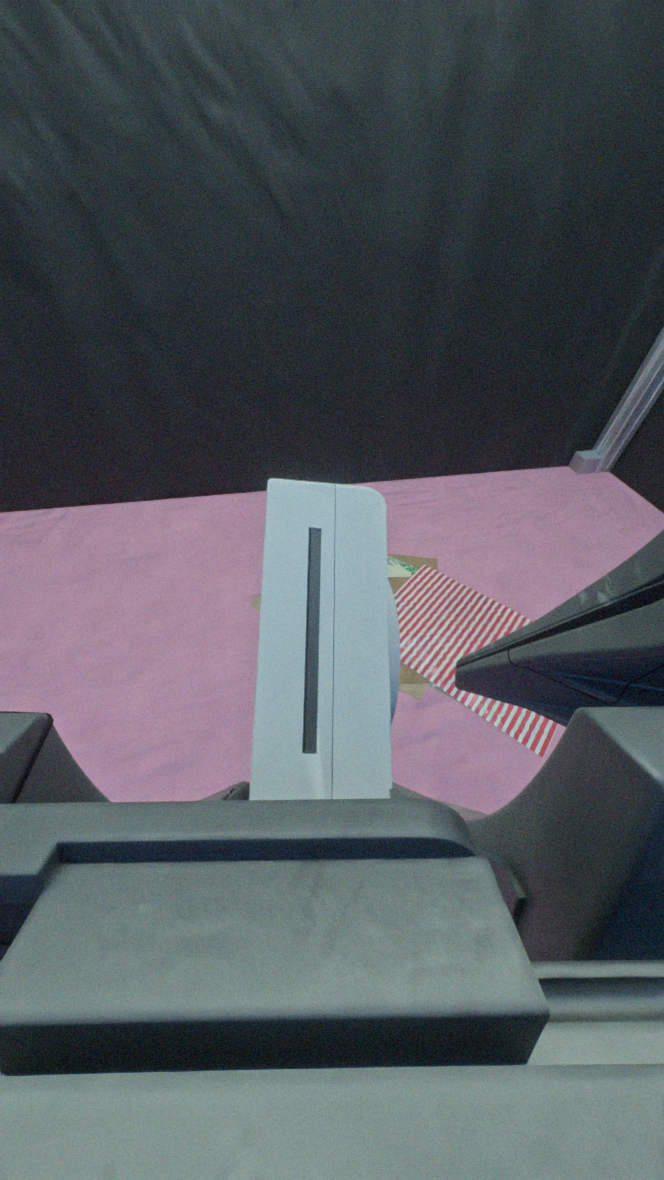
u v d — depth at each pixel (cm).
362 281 56.0
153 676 48.9
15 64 38.4
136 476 70.8
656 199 54.9
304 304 56.4
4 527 68.2
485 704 47.0
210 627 54.3
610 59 44.6
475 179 49.9
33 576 60.3
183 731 44.2
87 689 47.5
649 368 71.3
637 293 63.0
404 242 53.3
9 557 63.1
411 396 69.3
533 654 12.9
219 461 72.2
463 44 42.0
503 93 44.9
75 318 52.9
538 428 79.5
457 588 59.9
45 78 39.2
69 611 55.7
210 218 48.3
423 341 63.1
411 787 40.7
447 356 65.0
